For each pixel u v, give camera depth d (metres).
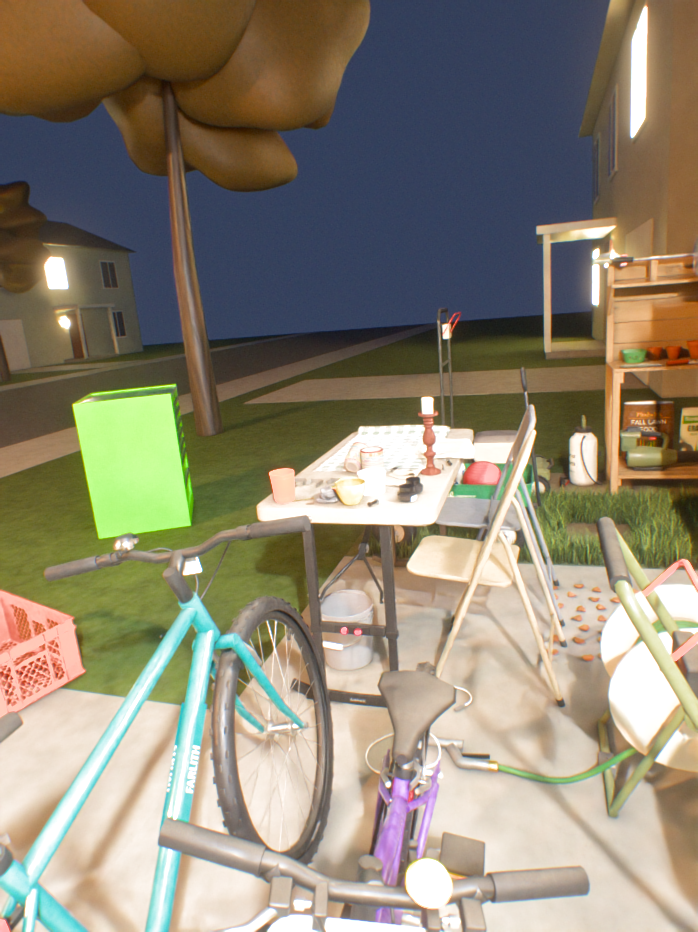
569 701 2.057
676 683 0.755
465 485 3.210
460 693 2.152
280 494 2.044
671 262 3.947
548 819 1.599
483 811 1.644
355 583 3.088
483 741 1.907
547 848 1.515
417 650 2.444
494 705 2.072
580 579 2.917
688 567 0.912
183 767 1.152
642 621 0.756
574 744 1.858
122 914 1.435
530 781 1.732
